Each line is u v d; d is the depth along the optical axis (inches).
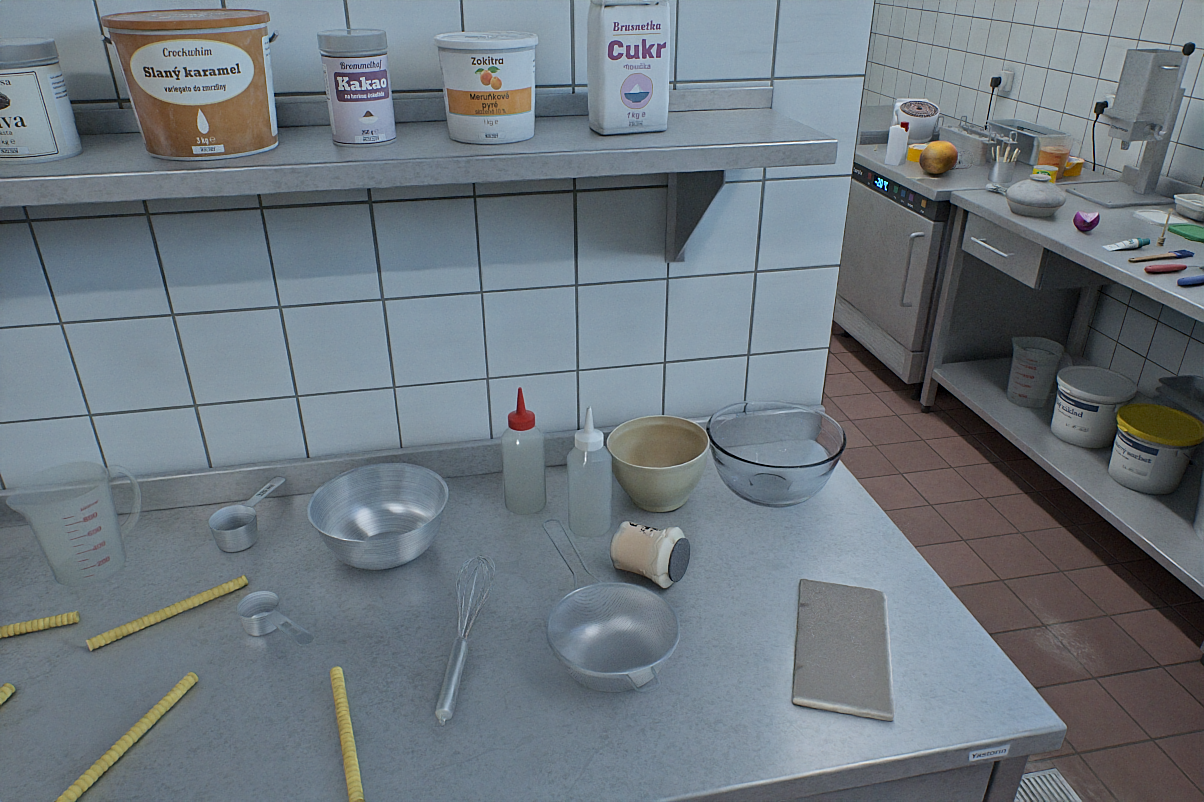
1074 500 117.62
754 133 45.51
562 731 40.11
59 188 38.04
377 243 51.37
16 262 47.87
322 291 52.00
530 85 43.13
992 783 43.05
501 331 55.48
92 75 44.53
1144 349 129.12
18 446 52.61
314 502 50.38
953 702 41.58
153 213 48.18
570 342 56.80
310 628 46.11
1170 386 113.32
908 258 130.96
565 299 55.35
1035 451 113.63
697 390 60.43
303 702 41.66
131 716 40.95
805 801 40.49
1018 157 139.60
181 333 51.47
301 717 40.87
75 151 41.08
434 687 42.47
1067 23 137.76
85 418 52.64
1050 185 111.80
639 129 45.30
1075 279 111.10
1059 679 89.41
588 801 36.86
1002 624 96.54
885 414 138.77
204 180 39.07
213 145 39.94
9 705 41.55
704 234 55.23
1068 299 138.06
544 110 49.56
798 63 51.48
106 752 38.44
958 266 127.51
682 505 55.64
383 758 38.82
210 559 51.23
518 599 48.08
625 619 45.37
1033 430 118.32
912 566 50.51
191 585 49.18
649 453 58.21
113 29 37.89
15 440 52.40
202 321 51.40
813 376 61.84
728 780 37.76
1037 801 77.18
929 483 121.32
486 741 39.62
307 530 53.70
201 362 52.51
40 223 47.21
